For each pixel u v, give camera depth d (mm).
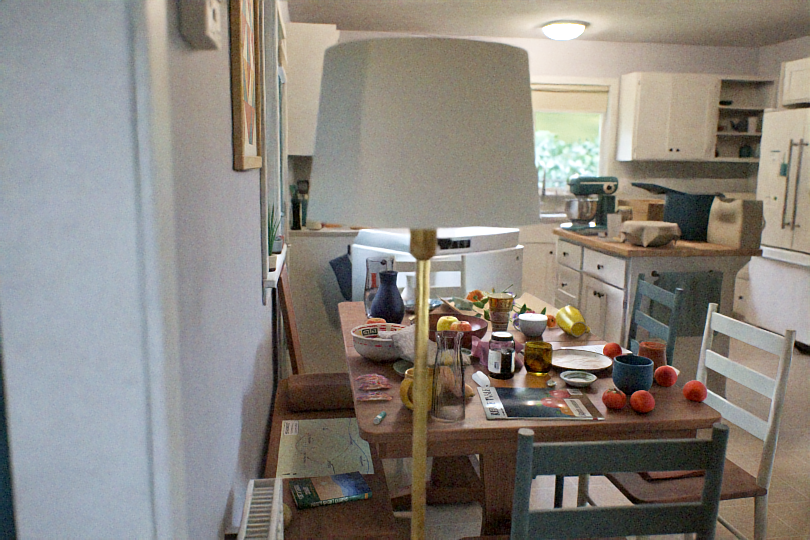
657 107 5889
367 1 4670
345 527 1648
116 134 631
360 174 827
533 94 6051
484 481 1880
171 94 813
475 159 816
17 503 677
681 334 3506
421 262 974
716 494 1169
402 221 810
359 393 1725
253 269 1901
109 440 675
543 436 1594
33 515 676
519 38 5948
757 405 3803
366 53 820
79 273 646
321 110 895
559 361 1996
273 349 2802
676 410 1637
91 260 646
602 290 3778
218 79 1222
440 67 800
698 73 6230
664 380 1784
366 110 821
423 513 1039
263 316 2262
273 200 3010
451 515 2573
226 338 1303
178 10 860
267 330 2451
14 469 672
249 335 1767
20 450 669
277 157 2988
